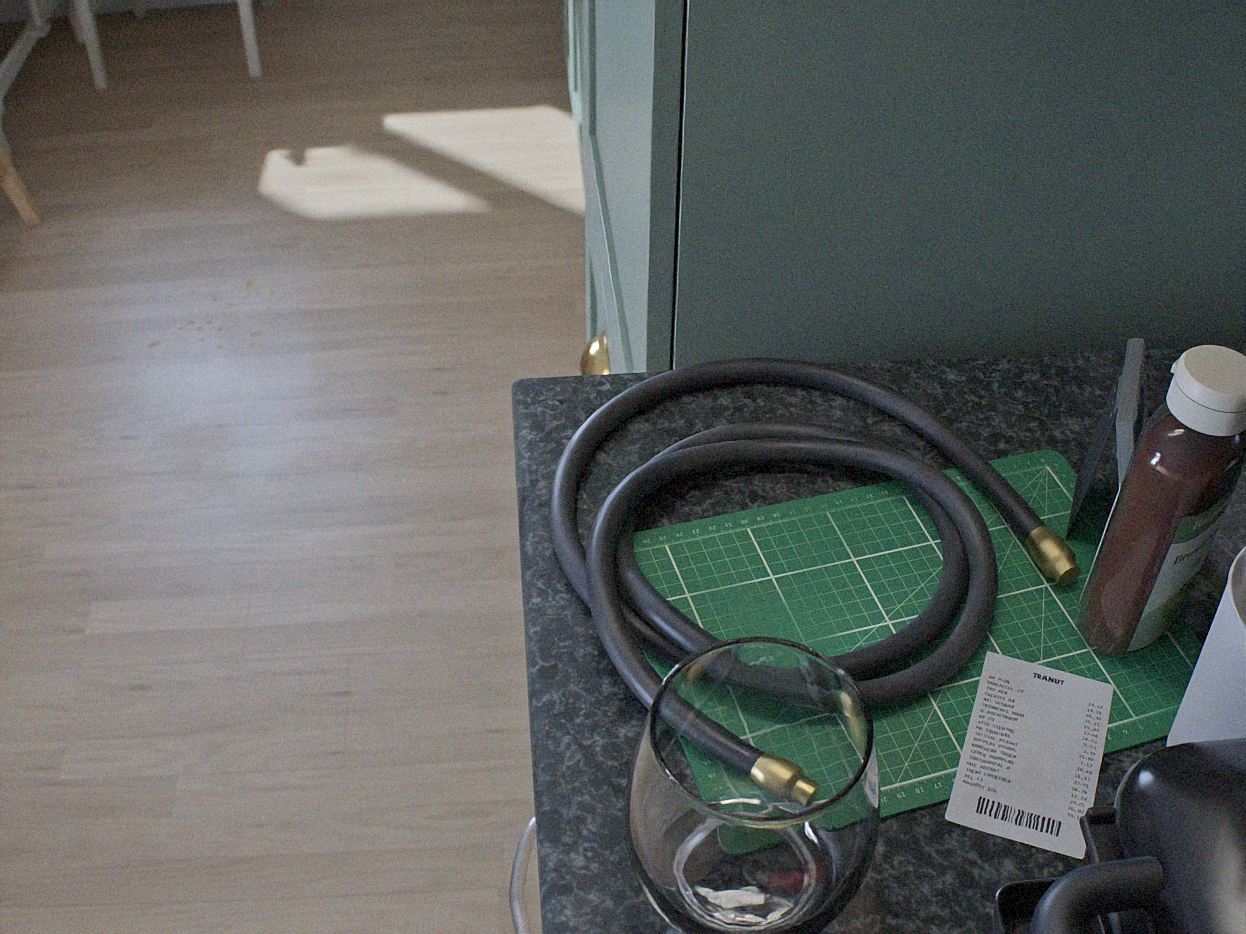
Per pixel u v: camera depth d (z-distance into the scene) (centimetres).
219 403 229.8
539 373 235.6
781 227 88.2
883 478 83.0
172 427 225.3
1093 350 97.6
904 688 68.9
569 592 76.1
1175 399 62.6
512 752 177.7
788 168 85.2
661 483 79.5
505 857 166.0
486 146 293.9
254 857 165.3
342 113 305.9
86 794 171.5
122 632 192.1
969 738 68.2
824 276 91.2
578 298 251.9
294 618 194.5
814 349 95.5
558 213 273.6
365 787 173.4
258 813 170.1
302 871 164.0
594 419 84.5
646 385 87.0
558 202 276.7
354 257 262.2
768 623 74.1
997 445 85.3
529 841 76.7
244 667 187.7
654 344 94.3
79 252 264.9
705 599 75.4
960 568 74.9
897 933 60.6
